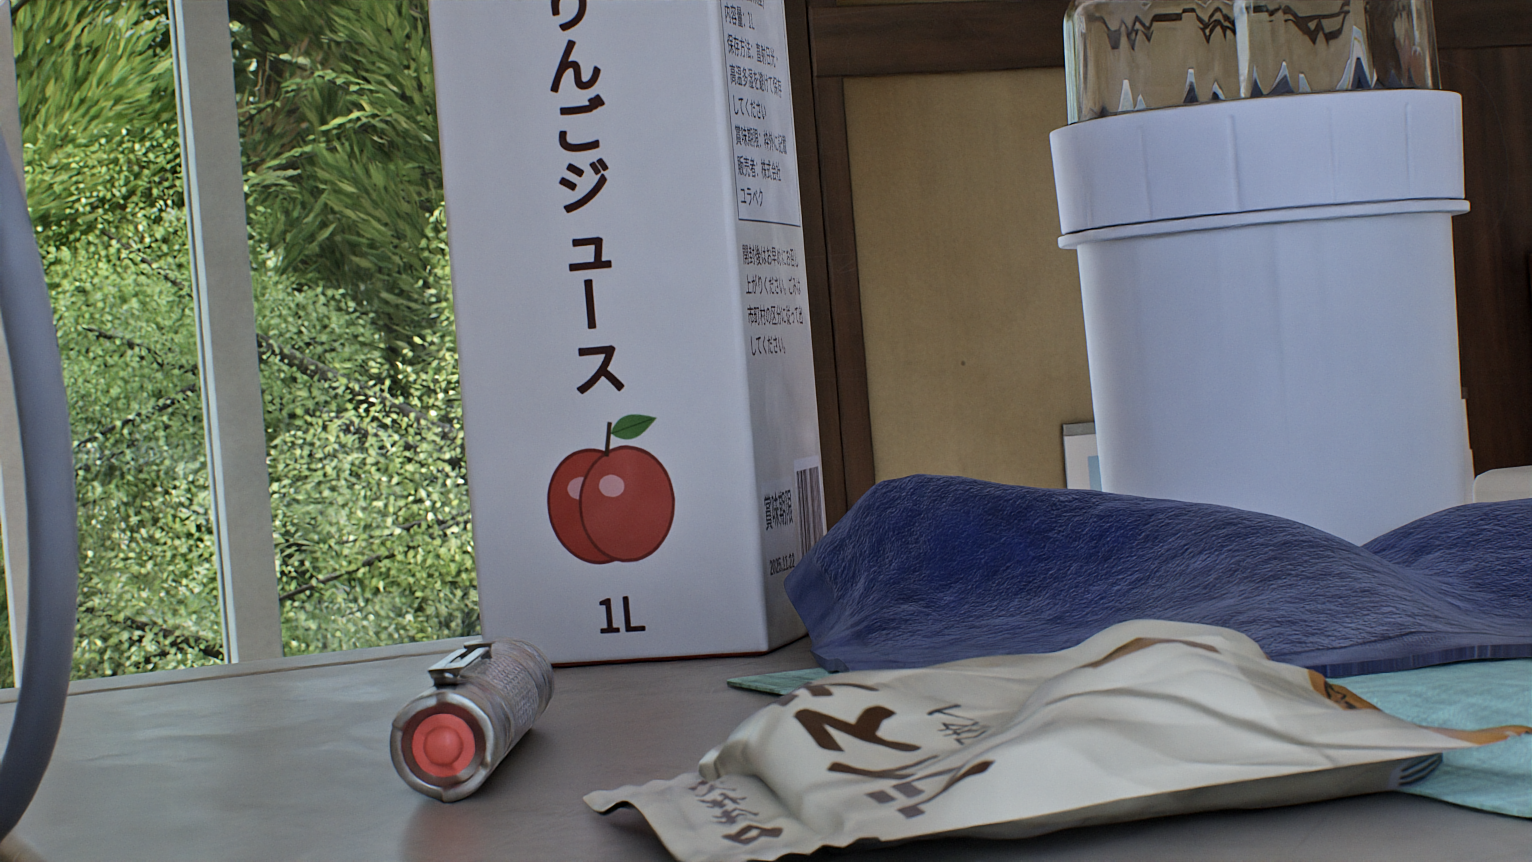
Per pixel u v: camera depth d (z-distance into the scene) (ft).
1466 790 1.366
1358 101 2.404
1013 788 1.278
